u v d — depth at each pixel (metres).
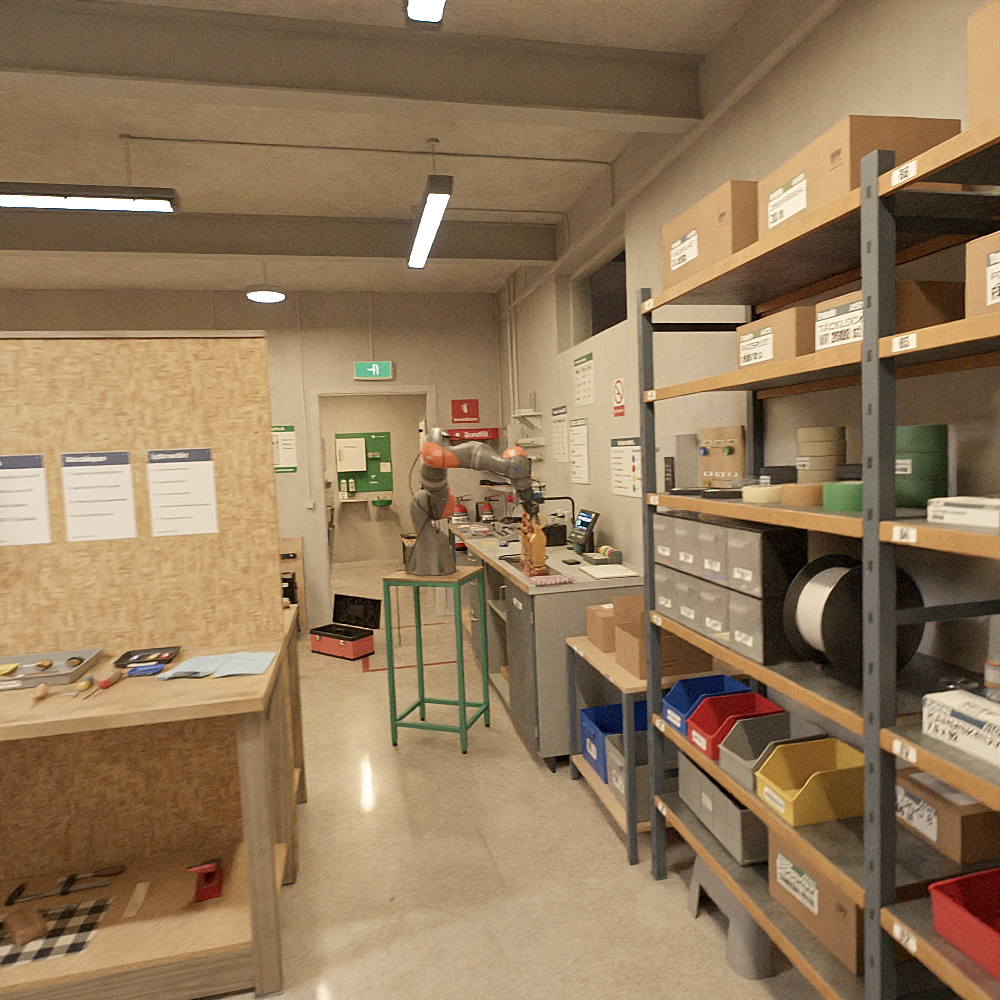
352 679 4.630
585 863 2.470
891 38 1.723
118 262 4.867
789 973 1.922
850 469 1.647
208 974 1.900
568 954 2.029
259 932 1.904
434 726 3.448
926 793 1.521
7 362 2.170
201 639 2.345
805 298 2.098
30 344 2.181
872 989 1.351
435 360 6.205
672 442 2.814
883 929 1.325
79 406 2.221
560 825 2.727
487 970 1.980
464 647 5.279
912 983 1.488
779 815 1.654
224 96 2.281
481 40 2.404
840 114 1.910
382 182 3.643
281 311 5.894
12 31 2.133
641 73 2.583
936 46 1.596
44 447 2.206
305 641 5.648
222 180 3.531
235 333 2.300
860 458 1.909
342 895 2.347
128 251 3.895
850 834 1.563
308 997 1.908
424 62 2.409
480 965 2.001
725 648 1.835
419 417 8.954
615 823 2.724
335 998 1.901
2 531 2.193
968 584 1.593
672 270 2.084
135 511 2.276
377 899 2.318
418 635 3.819
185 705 1.799
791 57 2.099
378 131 3.070
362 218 4.162
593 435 3.998
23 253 3.834
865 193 1.253
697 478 2.819
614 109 2.569
